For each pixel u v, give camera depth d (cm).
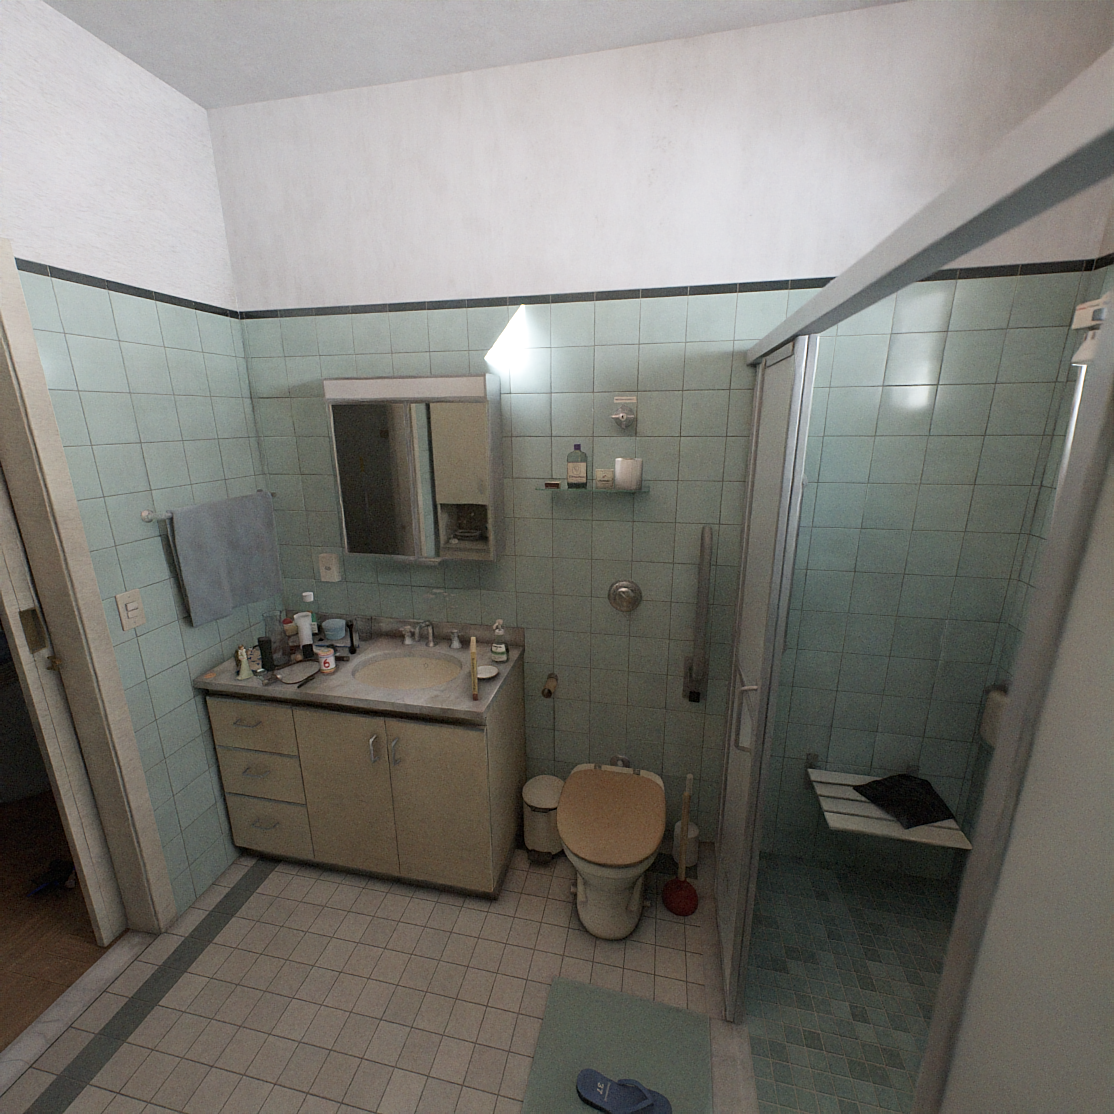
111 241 159.3
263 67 166.2
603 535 197.1
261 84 174.5
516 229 177.2
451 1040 153.5
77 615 154.7
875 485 173.3
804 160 156.0
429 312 189.5
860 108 150.3
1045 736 35.5
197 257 187.7
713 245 166.4
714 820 218.5
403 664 213.5
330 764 190.4
